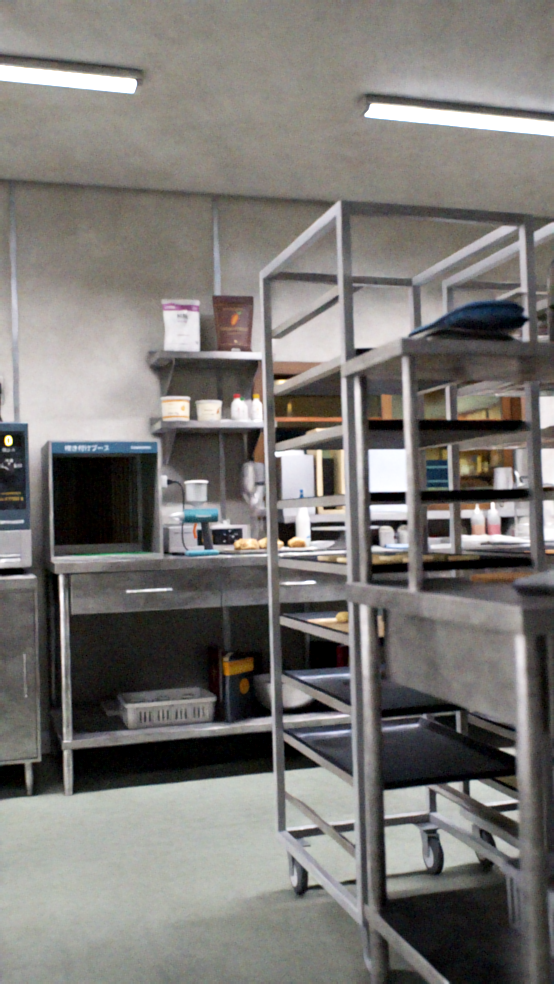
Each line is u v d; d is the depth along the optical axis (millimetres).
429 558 2266
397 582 1966
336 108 3635
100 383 4370
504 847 2888
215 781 3714
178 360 4277
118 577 3641
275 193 4560
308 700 3952
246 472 4391
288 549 3882
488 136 3945
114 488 4294
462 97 3570
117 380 4393
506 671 1513
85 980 2118
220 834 3082
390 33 3083
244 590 3780
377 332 4767
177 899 2560
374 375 1995
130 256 4428
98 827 3189
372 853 1964
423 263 4851
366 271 4761
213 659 4326
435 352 1756
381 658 4718
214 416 4312
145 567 3650
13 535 3719
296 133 3859
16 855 2939
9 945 2307
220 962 2187
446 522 4842
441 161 4209
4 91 3415
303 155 4094
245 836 3056
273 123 3756
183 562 3692
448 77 3404
